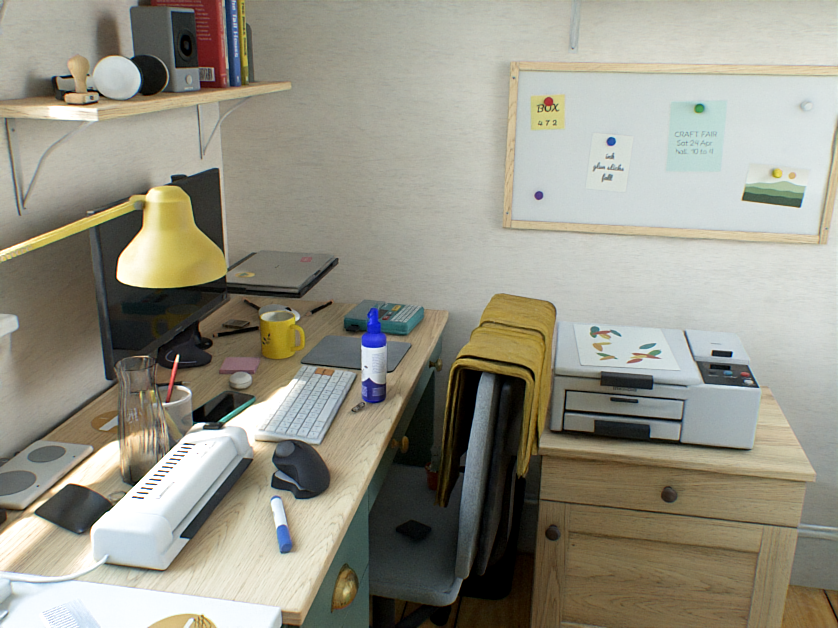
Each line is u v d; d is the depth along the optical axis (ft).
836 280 6.843
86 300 5.519
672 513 6.041
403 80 6.975
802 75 6.391
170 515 3.882
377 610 6.178
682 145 6.700
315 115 7.203
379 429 5.160
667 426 5.986
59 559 3.851
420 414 7.678
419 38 6.847
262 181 7.477
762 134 6.571
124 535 3.719
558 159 6.913
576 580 6.365
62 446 4.799
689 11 6.424
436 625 7.087
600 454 5.935
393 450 5.534
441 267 7.421
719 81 6.508
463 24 6.751
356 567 4.688
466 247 7.323
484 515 5.048
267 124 7.306
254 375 5.952
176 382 5.741
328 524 4.149
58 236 3.597
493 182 7.102
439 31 6.802
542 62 6.682
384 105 7.068
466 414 5.799
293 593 3.635
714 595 6.190
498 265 7.320
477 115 6.954
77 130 4.579
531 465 7.865
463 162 7.096
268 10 7.000
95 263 4.530
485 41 6.761
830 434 7.251
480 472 4.907
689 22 6.448
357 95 7.084
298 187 7.433
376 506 6.071
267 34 7.063
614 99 6.688
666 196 6.848
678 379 5.873
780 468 5.747
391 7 6.812
